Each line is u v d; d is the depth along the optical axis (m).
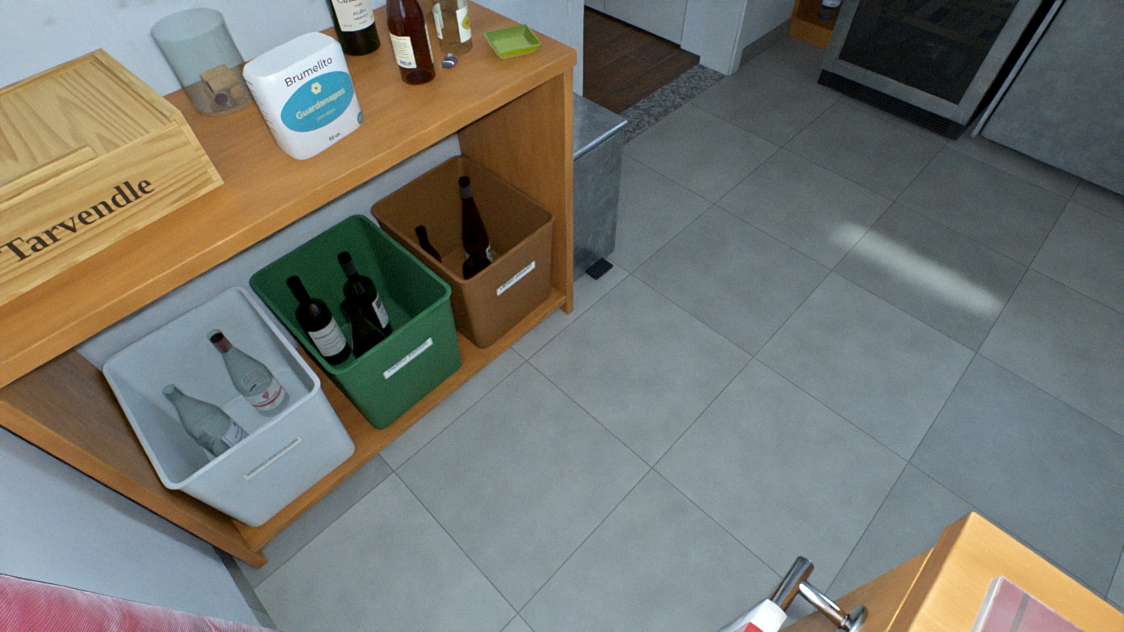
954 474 1.350
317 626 1.170
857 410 1.460
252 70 0.751
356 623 1.173
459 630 1.163
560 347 1.596
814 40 2.612
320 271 1.389
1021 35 1.819
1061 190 1.980
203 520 1.038
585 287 1.730
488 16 1.124
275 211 0.777
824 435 1.419
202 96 0.962
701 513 1.305
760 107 2.313
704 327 1.631
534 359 1.572
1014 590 0.352
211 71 0.918
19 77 0.817
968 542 0.382
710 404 1.478
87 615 0.304
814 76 2.456
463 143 1.507
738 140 2.177
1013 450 1.385
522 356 1.579
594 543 1.267
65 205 0.677
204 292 1.220
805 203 1.951
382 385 1.235
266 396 1.313
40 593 0.285
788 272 1.756
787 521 1.290
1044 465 1.359
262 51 1.047
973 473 1.351
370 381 1.193
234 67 1.020
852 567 1.226
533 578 1.224
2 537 0.579
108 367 1.119
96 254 0.731
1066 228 1.862
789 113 2.285
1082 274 1.736
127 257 0.727
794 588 0.469
